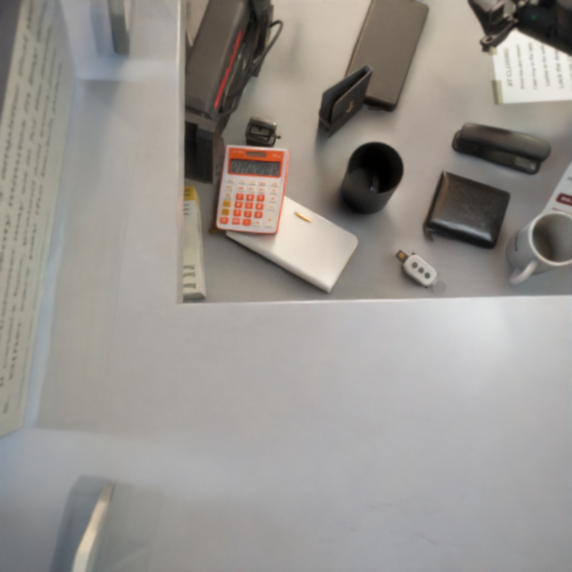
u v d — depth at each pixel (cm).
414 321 62.0
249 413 60.5
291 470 59.5
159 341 61.7
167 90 66.5
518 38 97.8
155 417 60.4
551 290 90.7
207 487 59.3
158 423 60.3
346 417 60.3
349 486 59.2
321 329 61.9
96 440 60.1
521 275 83.4
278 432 60.1
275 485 59.3
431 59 97.3
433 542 58.3
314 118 95.6
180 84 67.5
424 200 93.2
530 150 88.4
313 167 94.2
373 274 91.3
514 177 93.8
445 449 59.8
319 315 62.1
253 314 62.2
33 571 58.0
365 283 91.0
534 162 93.2
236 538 58.4
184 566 58.0
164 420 60.4
